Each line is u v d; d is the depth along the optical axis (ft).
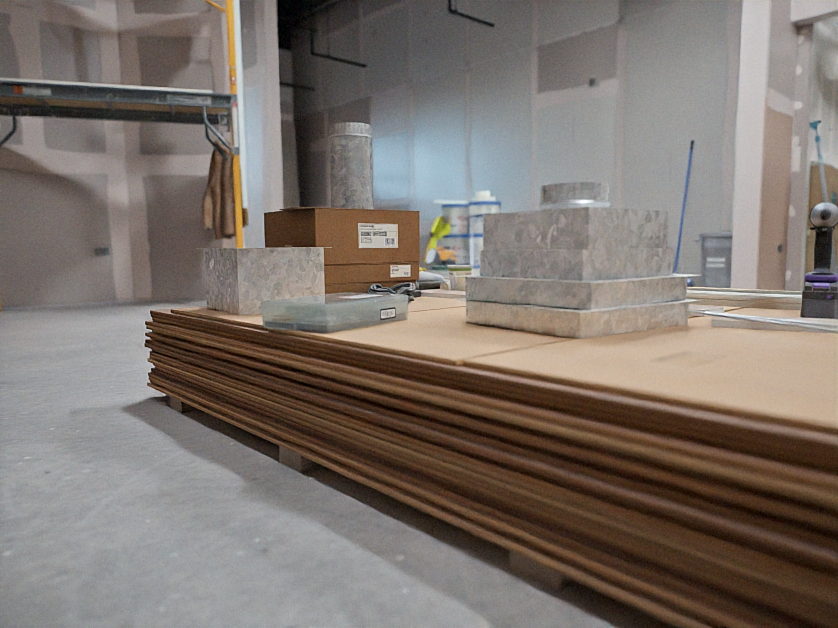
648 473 2.432
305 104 39.093
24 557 3.239
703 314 4.683
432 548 3.292
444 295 7.188
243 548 3.313
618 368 3.001
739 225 17.804
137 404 6.406
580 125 24.871
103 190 18.257
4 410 6.218
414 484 3.510
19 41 16.622
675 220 22.342
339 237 6.595
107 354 9.473
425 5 30.692
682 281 4.588
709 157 21.302
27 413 6.095
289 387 4.424
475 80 28.708
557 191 4.450
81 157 17.808
